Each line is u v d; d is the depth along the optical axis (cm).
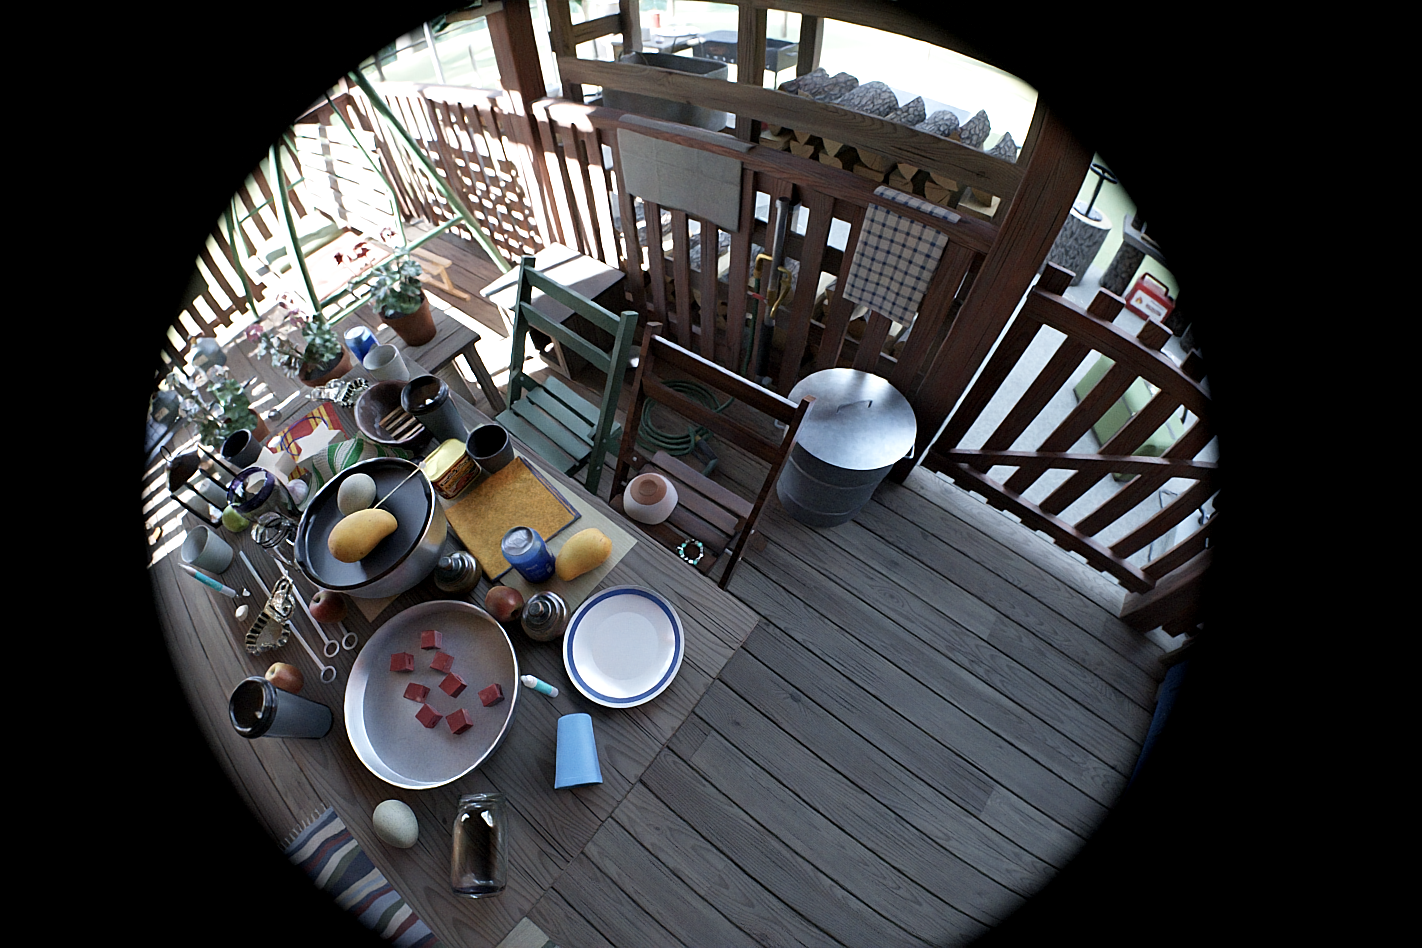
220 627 155.5
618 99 155.2
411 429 102.7
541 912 112.4
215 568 84.0
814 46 127.6
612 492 133.4
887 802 123.4
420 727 71.3
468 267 262.3
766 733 134.9
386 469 82.6
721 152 127.0
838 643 147.3
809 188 119.1
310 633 80.0
